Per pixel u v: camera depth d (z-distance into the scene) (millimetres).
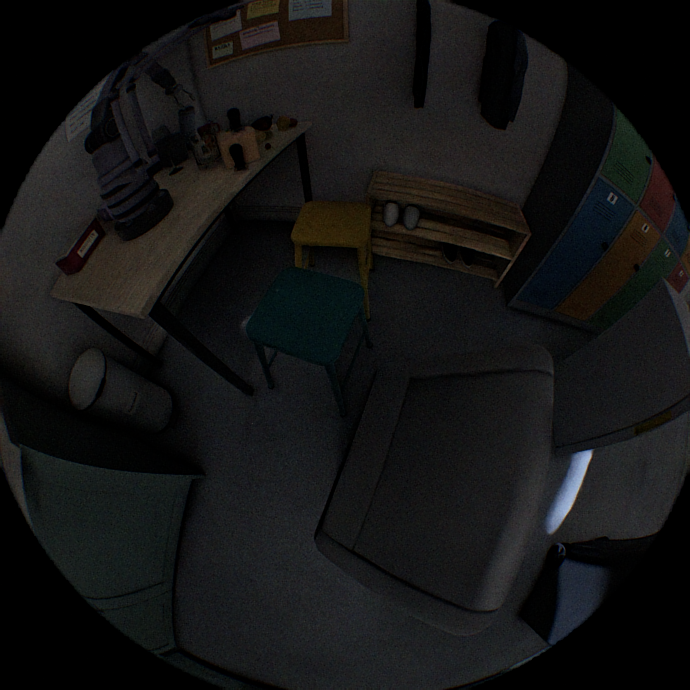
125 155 348
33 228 293
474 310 1276
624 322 564
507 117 461
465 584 152
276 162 1230
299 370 1140
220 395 1087
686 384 211
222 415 1045
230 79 712
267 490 905
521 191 1022
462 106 733
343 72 698
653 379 399
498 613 566
